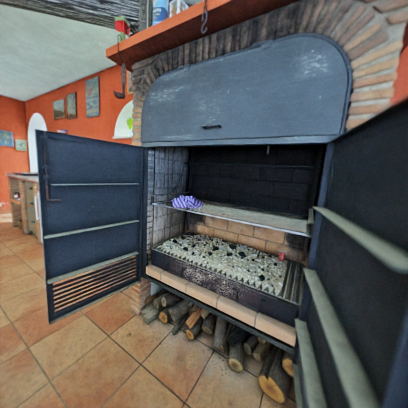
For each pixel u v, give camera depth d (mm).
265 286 956
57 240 901
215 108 893
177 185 1585
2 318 1312
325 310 486
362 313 364
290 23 713
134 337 1232
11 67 2476
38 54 2134
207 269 1098
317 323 611
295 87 709
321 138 682
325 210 606
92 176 980
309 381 518
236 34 824
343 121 645
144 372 1025
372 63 609
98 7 1258
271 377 919
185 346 1192
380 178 358
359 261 398
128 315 1412
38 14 1553
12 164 3817
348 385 311
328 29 655
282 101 738
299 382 675
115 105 2318
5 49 2078
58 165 861
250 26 796
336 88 645
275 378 922
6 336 1181
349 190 490
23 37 1856
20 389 913
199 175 1627
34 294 1569
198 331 1251
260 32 774
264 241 1377
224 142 885
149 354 1127
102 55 2072
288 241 1288
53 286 905
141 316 1410
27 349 1108
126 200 1150
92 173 978
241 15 785
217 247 1289
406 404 237
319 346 569
